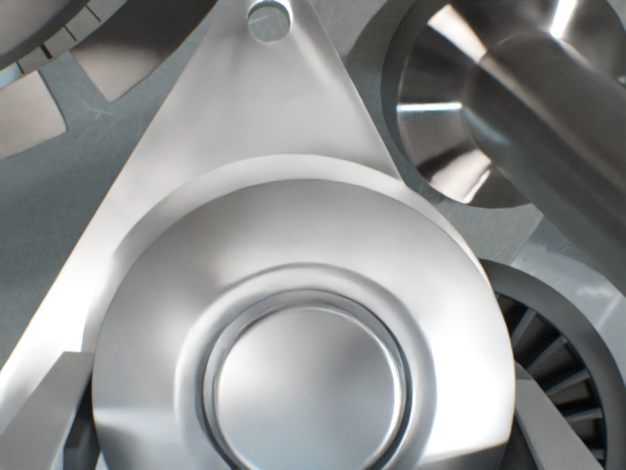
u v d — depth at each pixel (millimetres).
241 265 158
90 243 193
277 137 194
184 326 157
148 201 193
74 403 165
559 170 269
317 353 156
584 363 212
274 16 308
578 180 262
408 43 310
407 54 308
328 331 156
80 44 252
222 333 162
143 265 161
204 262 159
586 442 218
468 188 326
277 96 194
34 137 257
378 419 156
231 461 162
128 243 192
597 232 254
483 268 211
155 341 158
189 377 157
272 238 159
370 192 163
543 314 211
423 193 339
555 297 212
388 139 329
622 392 212
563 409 218
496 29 308
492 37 308
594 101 274
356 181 194
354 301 161
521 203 333
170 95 194
